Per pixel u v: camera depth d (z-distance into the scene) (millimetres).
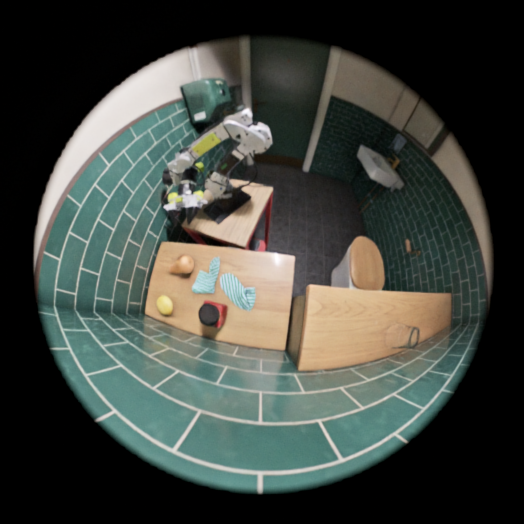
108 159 130
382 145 792
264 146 291
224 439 52
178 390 111
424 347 178
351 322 273
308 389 165
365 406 83
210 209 555
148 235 421
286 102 785
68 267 89
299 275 1283
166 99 167
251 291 431
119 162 176
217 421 77
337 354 251
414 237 669
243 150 301
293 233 1414
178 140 387
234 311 429
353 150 1148
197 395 116
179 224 628
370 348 248
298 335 308
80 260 131
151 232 435
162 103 169
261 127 240
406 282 746
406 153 506
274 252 1348
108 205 201
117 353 109
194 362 212
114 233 252
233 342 398
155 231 459
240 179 1596
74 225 96
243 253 488
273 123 1105
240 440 54
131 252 342
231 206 551
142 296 410
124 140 145
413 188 583
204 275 457
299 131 1164
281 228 1429
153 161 317
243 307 419
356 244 892
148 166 305
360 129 812
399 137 453
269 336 407
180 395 102
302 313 315
